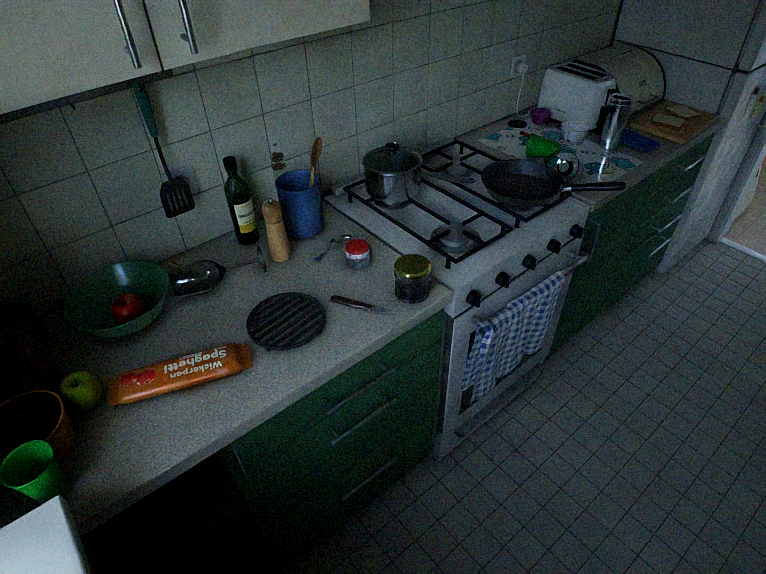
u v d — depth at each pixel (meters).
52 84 0.706
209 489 1.248
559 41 1.961
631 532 1.608
